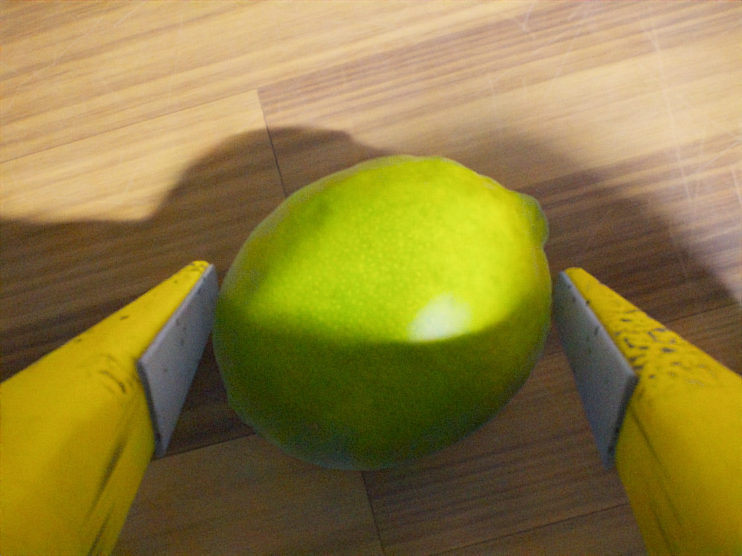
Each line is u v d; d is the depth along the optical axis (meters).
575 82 0.149
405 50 0.150
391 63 0.150
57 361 0.084
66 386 0.078
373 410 0.099
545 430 0.151
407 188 0.103
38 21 0.152
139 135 0.152
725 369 0.083
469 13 0.150
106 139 0.152
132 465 0.084
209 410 0.153
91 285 0.153
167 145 0.152
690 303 0.150
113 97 0.152
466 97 0.150
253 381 0.104
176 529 0.154
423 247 0.097
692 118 0.149
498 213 0.106
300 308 0.098
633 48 0.149
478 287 0.098
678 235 0.150
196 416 0.153
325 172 0.151
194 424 0.153
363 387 0.097
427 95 0.150
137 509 0.154
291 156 0.151
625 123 0.149
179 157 0.152
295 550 0.153
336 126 0.151
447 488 0.152
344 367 0.096
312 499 0.153
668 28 0.149
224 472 0.153
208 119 0.152
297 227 0.104
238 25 0.151
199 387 0.153
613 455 0.090
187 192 0.152
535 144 0.150
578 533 0.152
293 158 0.151
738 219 0.149
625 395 0.085
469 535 0.152
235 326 0.106
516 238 0.106
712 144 0.149
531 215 0.117
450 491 0.152
